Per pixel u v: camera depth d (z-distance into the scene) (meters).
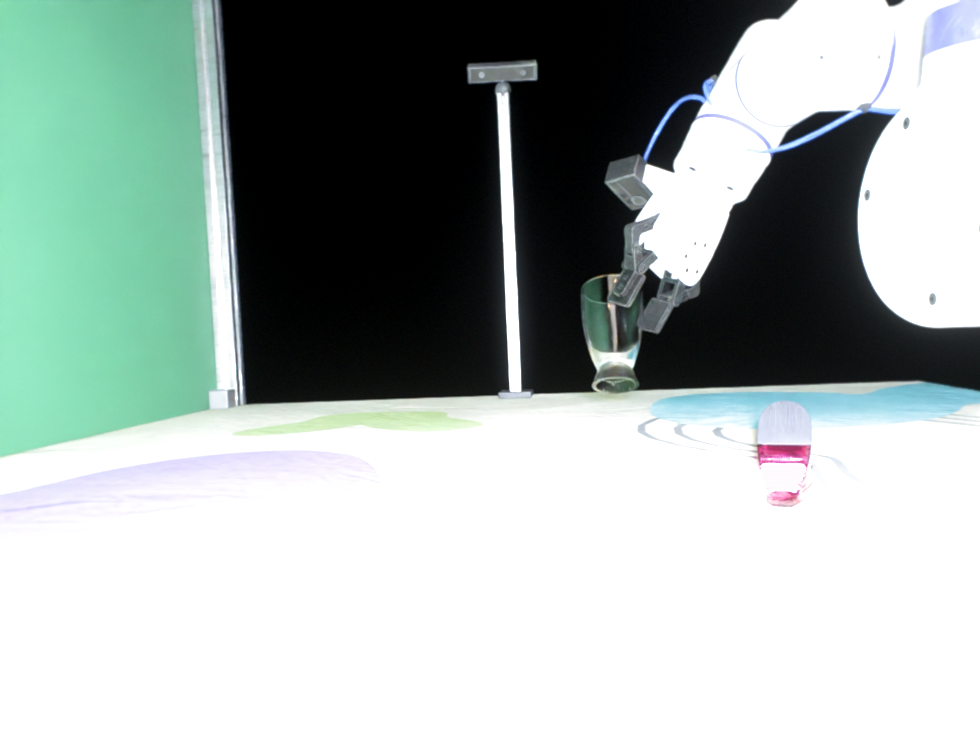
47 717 0.288
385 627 0.358
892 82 0.821
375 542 0.503
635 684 0.291
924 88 0.546
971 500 0.547
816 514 0.525
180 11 1.489
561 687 0.291
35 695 0.307
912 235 0.551
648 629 0.342
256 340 1.722
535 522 0.535
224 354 1.571
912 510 0.526
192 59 1.526
